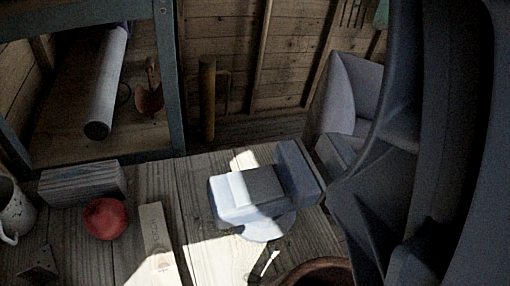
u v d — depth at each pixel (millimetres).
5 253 284
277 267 356
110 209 321
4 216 266
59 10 275
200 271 338
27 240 310
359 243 95
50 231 331
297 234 396
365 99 1194
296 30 1445
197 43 1318
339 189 108
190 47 1322
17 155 415
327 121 831
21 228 301
